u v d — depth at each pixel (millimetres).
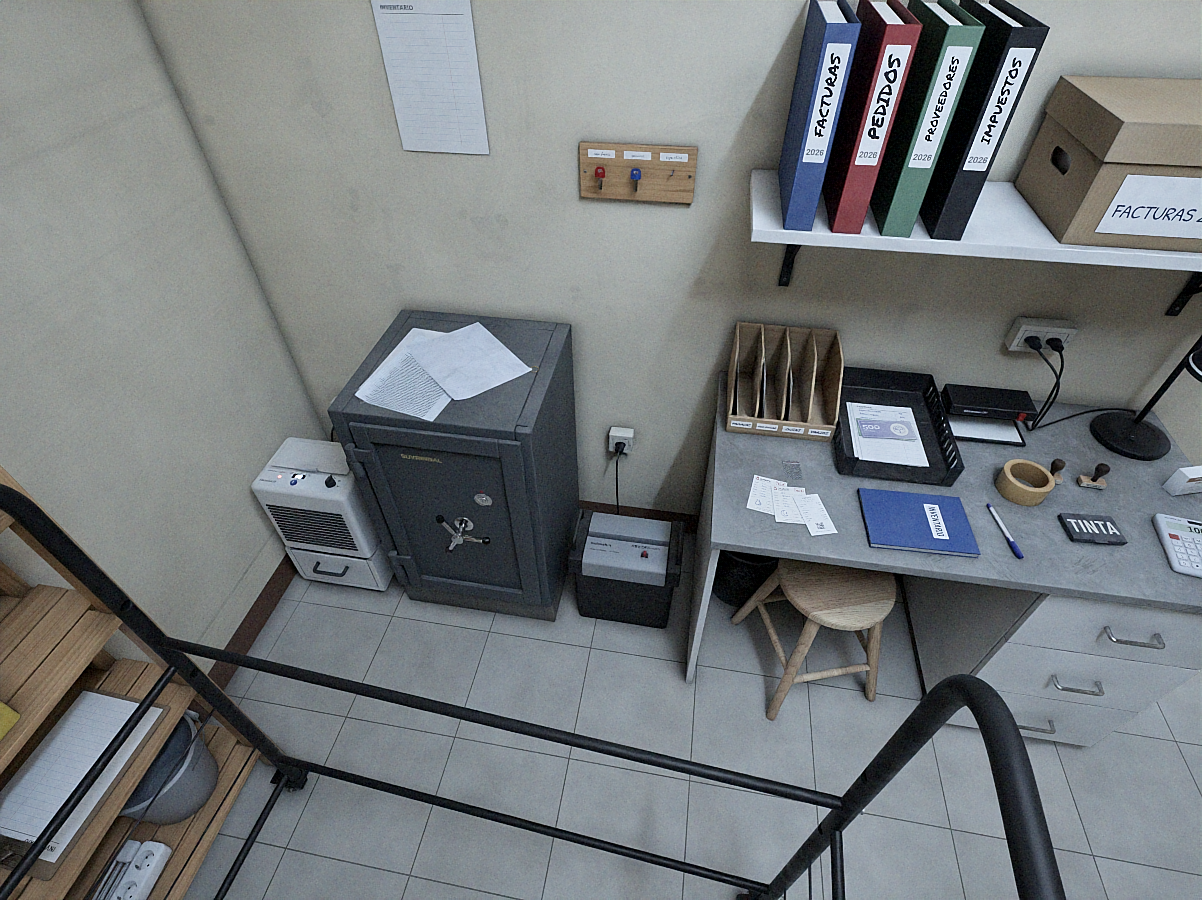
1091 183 1003
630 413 1898
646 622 1960
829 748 1707
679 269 1540
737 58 1210
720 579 2102
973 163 1000
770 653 1910
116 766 1225
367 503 1687
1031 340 1446
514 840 1558
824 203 1208
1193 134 929
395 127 1421
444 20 1250
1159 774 1649
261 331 1833
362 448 1507
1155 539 1290
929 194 1124
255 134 1491
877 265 1445
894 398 1621
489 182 1471
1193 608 1184
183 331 1552
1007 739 512
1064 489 1392
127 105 1337
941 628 1719
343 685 1032
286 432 2003
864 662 1885
